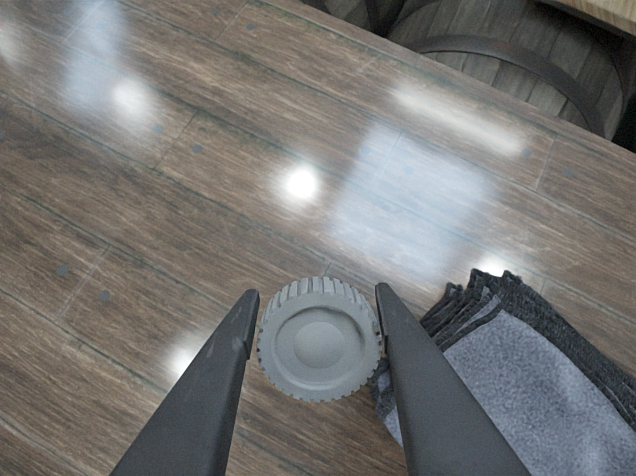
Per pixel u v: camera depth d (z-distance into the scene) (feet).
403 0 4.038
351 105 1.761
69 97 1.709
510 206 1.643
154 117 1.696
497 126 1.764
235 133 1.689
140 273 1.483
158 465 0.358
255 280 1.495
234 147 1.668
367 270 1.528
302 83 1.786
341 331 0.542
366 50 1.863
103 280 1.468
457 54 2.713
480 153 1.716
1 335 1.388
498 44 2.632
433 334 1.165
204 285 1.480
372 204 1.615
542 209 1.646
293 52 1.839
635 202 1.679
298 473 1.300
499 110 1.793
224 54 1.817
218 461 0.375
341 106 1.757
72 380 1.354
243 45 1.839
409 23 3.166
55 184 1.578
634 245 1.615
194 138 1.672
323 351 0.539
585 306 1.524
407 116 1.757
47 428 1.303
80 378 1.358
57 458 1.276
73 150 1.629
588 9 2.194
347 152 1.685
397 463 1.323
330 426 1.350
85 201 1.562
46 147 1.628
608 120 2.857
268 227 1.564
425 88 1.810
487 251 1.576
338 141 1.700
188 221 1.556
